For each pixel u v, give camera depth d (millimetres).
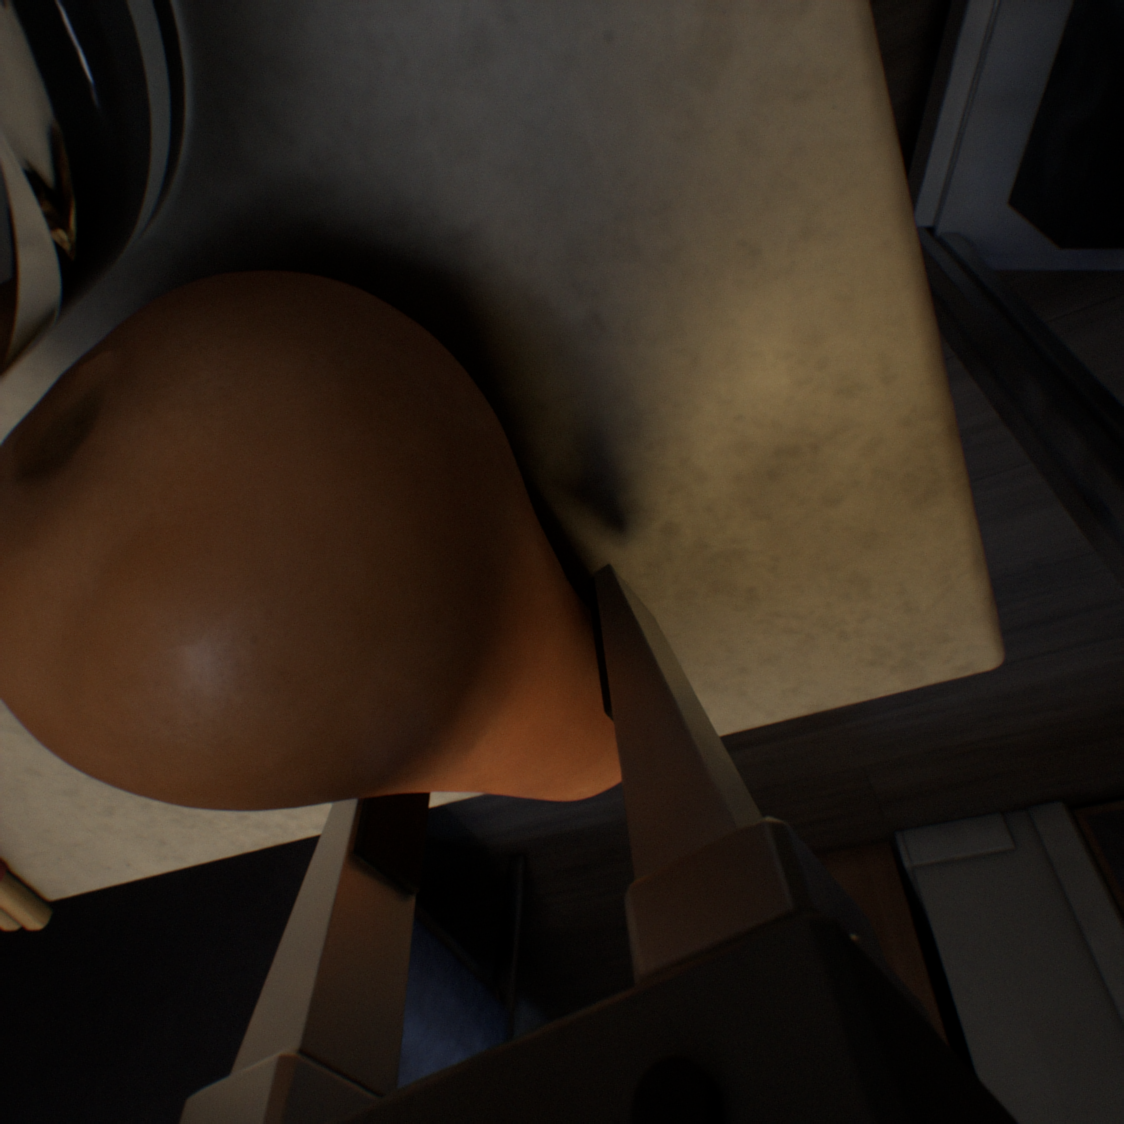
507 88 100
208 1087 98
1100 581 1123
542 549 113
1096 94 544
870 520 141
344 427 79
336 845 123
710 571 151
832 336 119
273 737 80
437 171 107
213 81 101
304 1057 96
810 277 113
